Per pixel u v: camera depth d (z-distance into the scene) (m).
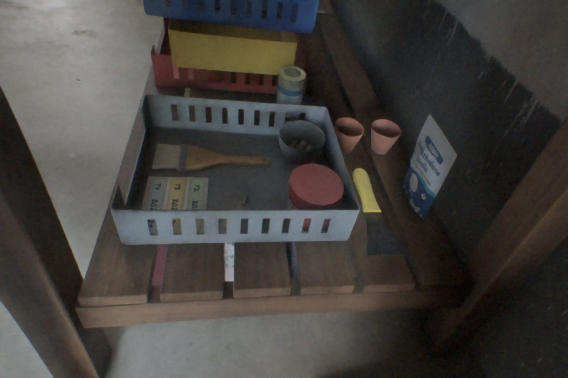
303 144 0.754
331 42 1.189
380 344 0.738
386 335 0.753
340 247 0.604
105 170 0.960
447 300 0.619
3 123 0.342
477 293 0.599
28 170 0.380
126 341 0.673
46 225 0.417
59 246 0.450
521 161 0.644
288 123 0.752
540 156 0.485
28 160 0.380
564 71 0.572
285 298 0.553
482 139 0.739
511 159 0.665
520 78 0.650
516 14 0.664
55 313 0.471
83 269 0.759
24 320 0.471
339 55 1.129
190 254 0.553
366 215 0.656
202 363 0.664
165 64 0.829
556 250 0.577
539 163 0.486
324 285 0.549
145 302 0.511
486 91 0.731
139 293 0.500
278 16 0.850
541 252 0.530
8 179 0.348
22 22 1.424
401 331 0.764
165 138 0.727
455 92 0.828
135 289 0.503
